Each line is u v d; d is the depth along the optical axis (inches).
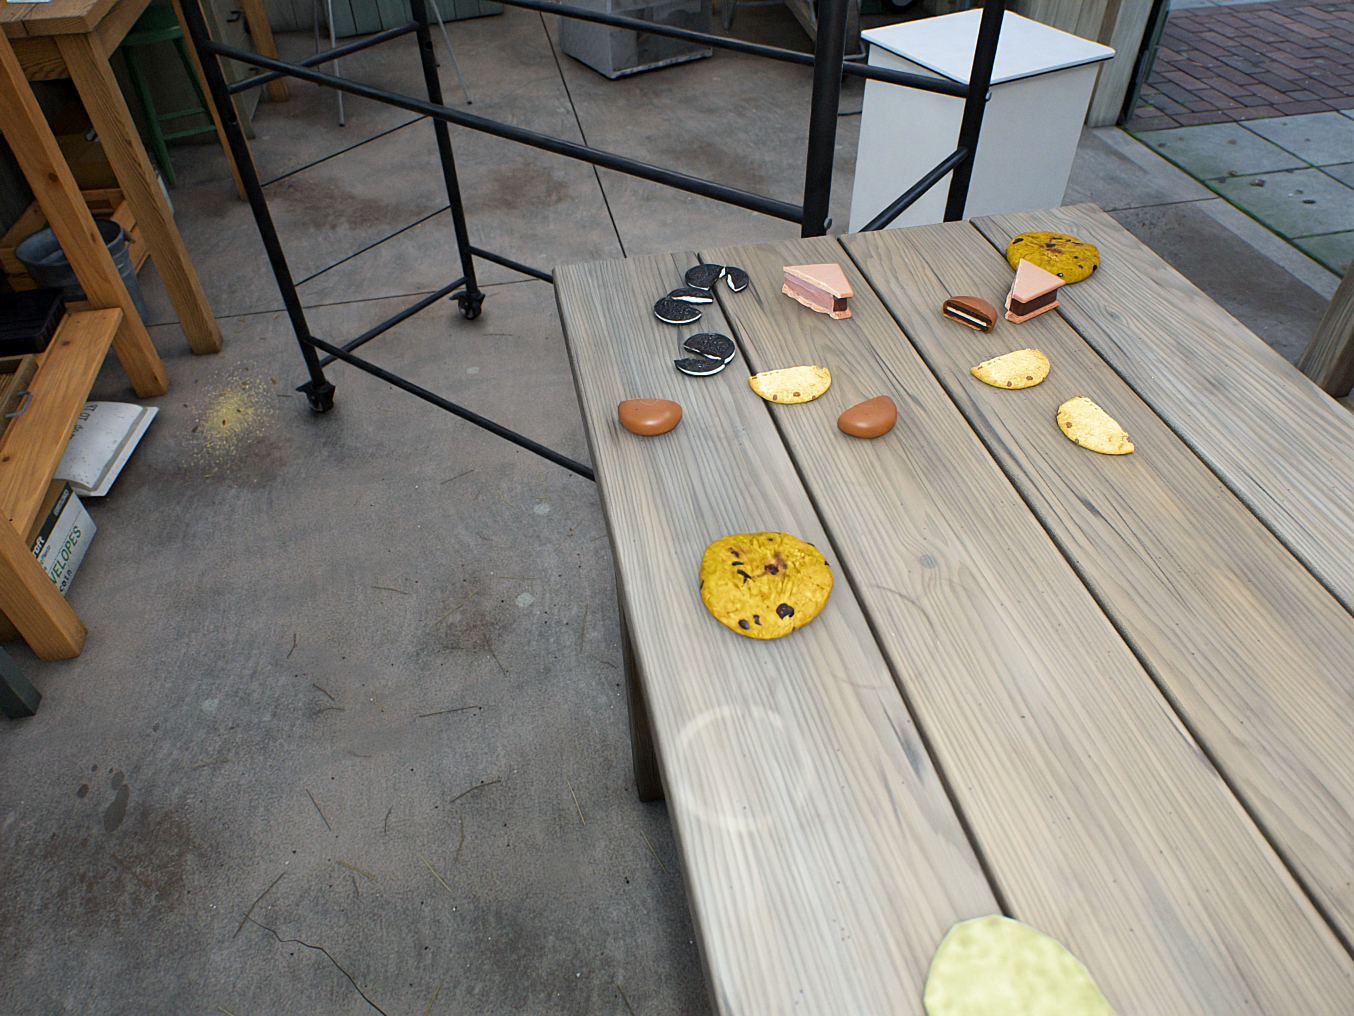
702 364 29.91
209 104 108.13
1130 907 17.26
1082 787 19.07
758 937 16.98
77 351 74.65
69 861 52.97
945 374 29.80
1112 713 20.36
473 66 151.90
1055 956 16.38
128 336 81.61
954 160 53.39
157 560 70.43
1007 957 16.37
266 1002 47.26
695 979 47.70
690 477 26.35
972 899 17.42
